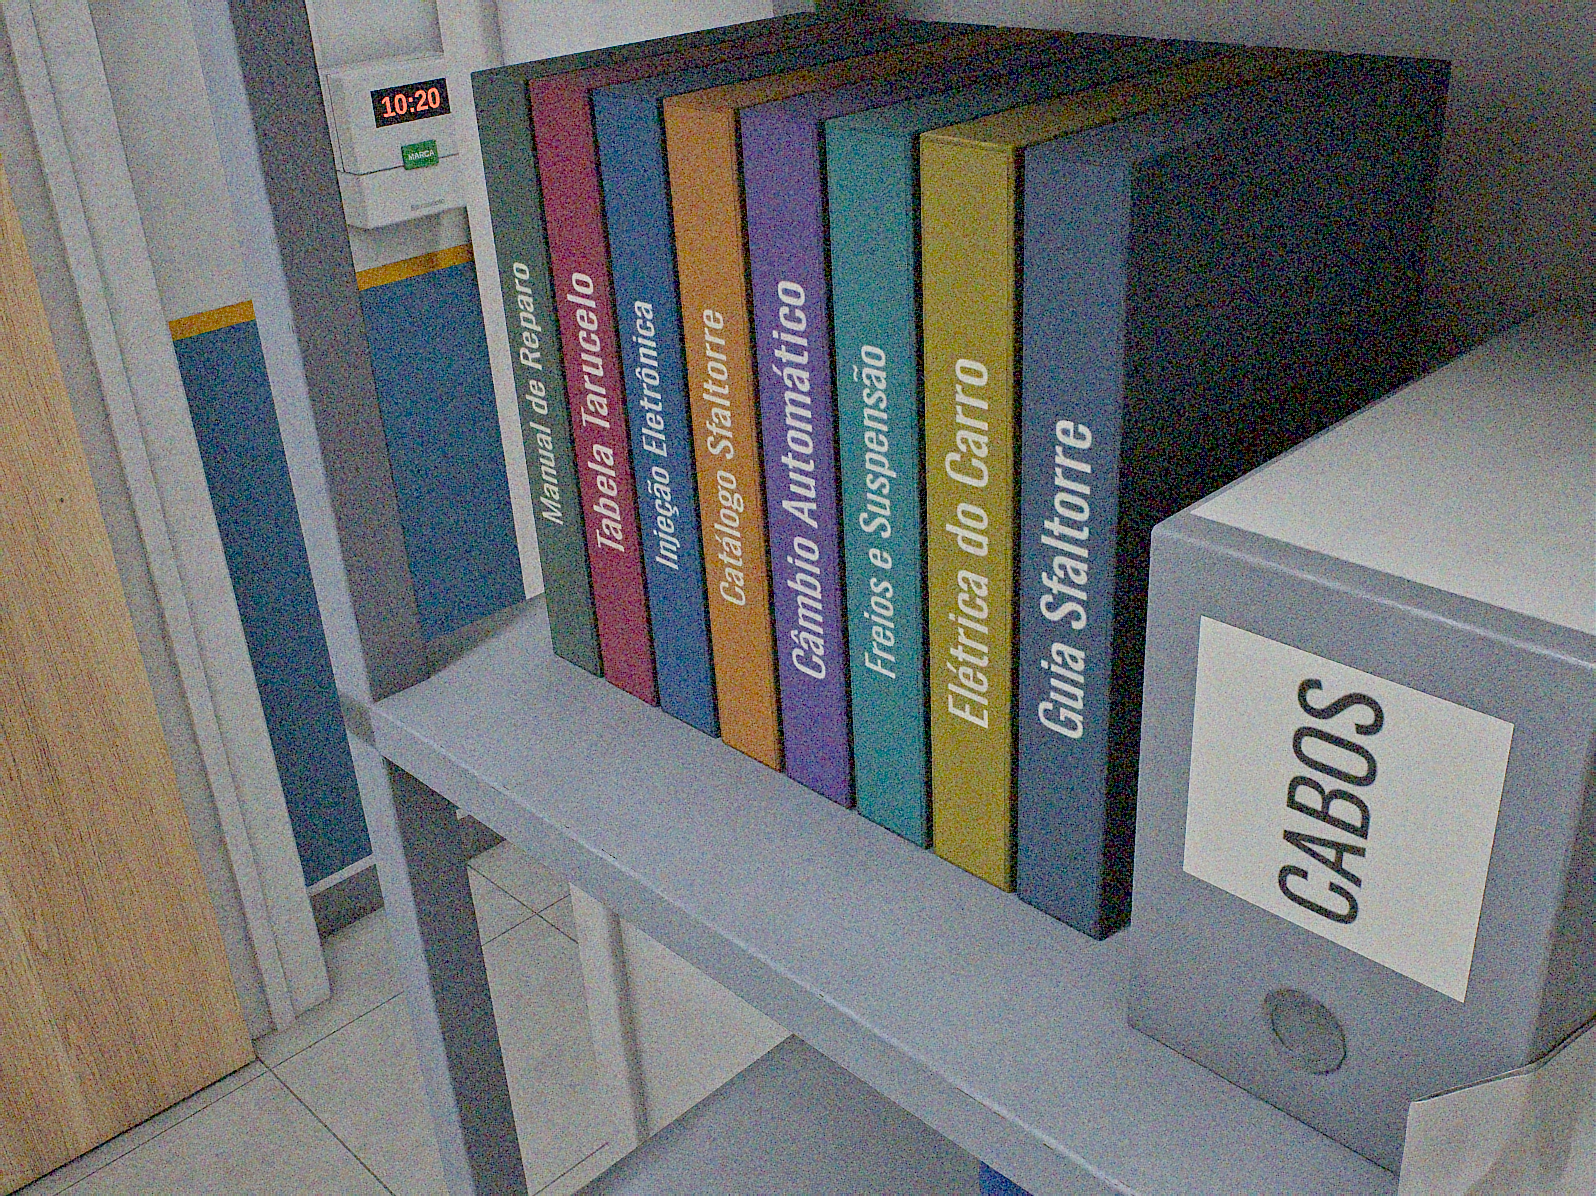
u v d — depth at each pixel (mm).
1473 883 355
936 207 431
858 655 526
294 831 2314
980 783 504
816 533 518
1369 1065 397
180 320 1969
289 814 2299
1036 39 566
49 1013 1937
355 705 657
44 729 1824
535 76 549
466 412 2311
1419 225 502
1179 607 388
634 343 553
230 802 2060
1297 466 412
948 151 421
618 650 635
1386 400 451
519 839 590
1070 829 482
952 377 449
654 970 1231
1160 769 412
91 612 1819
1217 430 449
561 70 558
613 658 641
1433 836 359
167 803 1959
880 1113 914
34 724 1814
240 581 2133
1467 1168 361
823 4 707
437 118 2027
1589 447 413
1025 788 490
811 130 454
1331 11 573
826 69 529
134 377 1818
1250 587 371
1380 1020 389
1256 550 370
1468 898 358
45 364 1700
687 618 591
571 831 560
